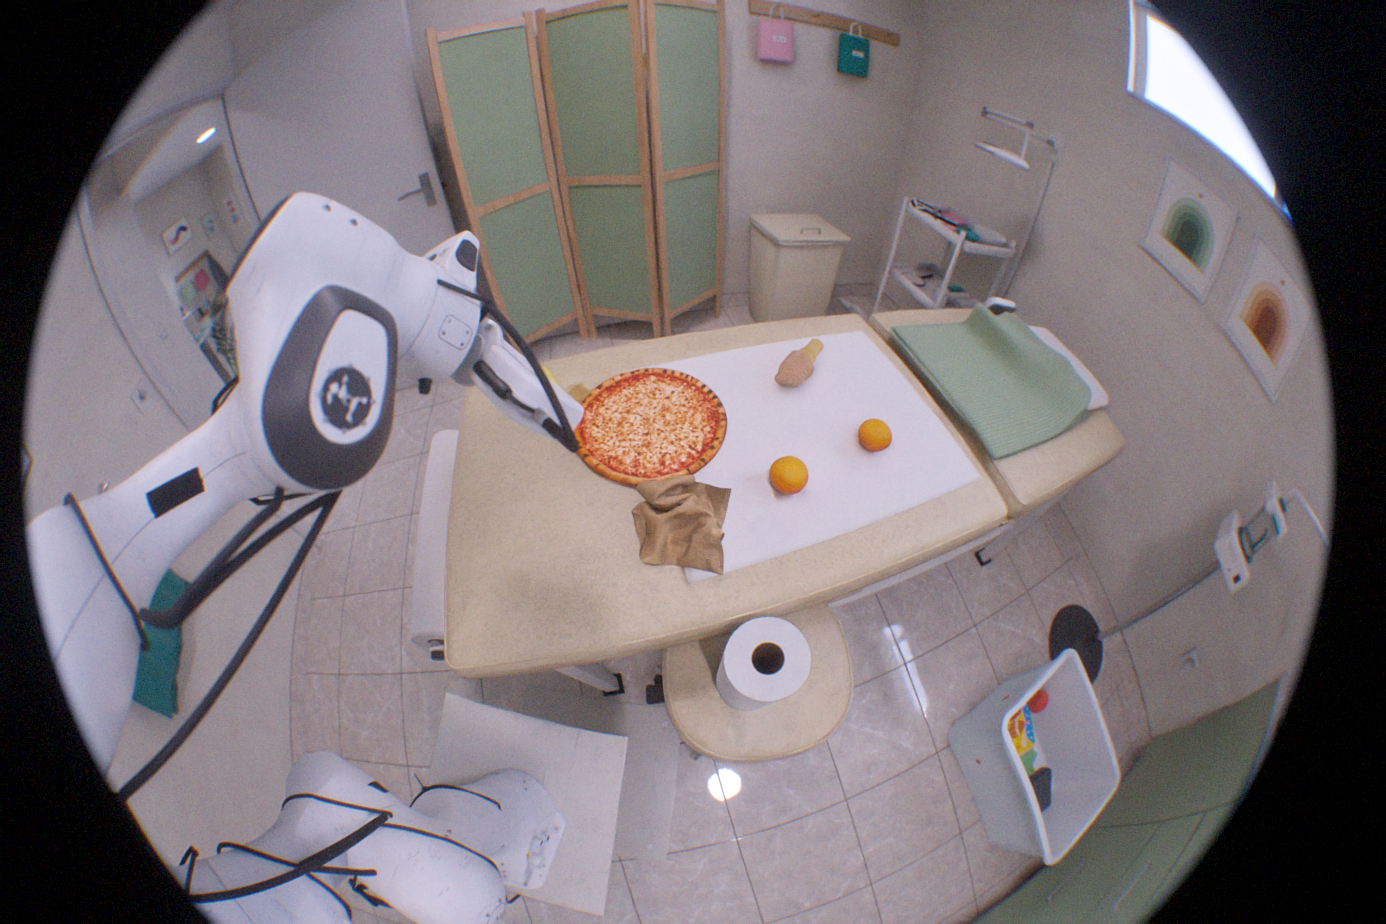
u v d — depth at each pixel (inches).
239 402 5.18
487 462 28.43
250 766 19.36
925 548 23.33
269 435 4.91
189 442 4.79
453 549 24.10
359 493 59.50
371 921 15.69
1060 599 42.78
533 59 36.67
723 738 22.93
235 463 6.01
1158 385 26.79
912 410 30.36
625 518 25.34
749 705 19.67
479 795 13.55
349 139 33.99
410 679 41.12
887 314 39.43
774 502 25.64
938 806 29.41
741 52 44.07
